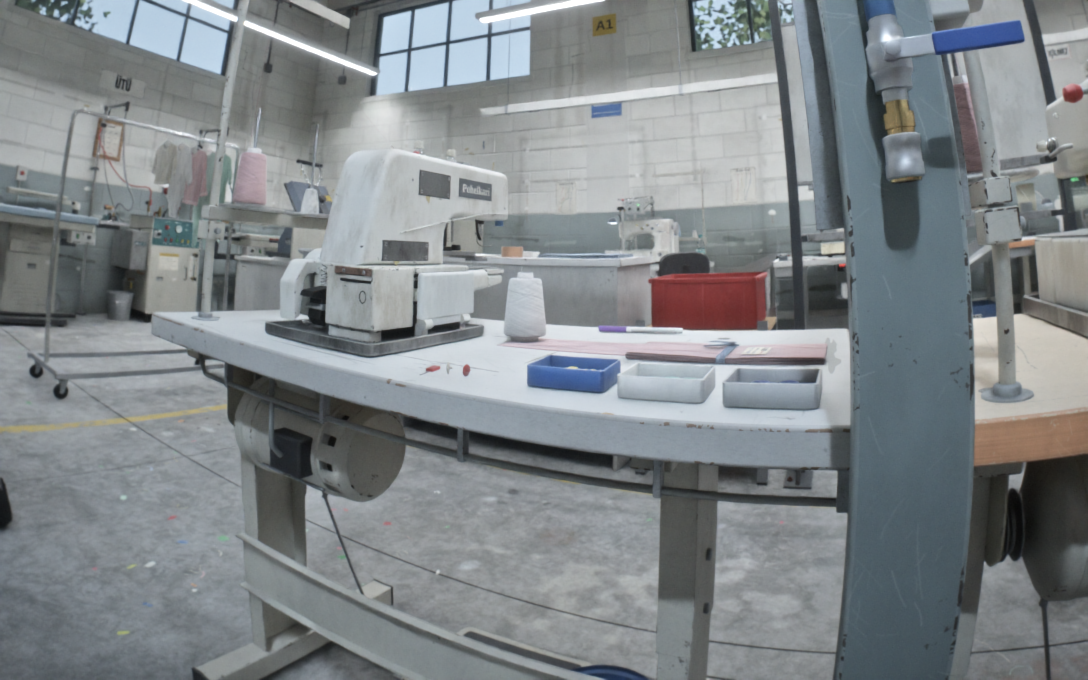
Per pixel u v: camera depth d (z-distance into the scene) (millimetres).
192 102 5474
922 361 304
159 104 5123
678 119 4915
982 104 455
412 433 2350
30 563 808
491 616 1014
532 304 878
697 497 442
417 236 896
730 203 4510
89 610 734
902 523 273
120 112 4729
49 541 926
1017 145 1765
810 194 4243
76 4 4500
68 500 1159
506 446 2241
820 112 452
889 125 334
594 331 986
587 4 5648
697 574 527
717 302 2044
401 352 746
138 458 1592
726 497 432
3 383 1920
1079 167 659
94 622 702
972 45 306
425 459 2037
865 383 315
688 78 4979
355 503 1573
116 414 1967
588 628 970
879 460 295
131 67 4892
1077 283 565
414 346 765
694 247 4535
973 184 466
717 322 2021
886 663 238
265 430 754
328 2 7457
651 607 1043
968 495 261
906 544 267
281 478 917
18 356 2388
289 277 800
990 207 431
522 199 5361
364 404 589
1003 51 1873
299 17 6997
